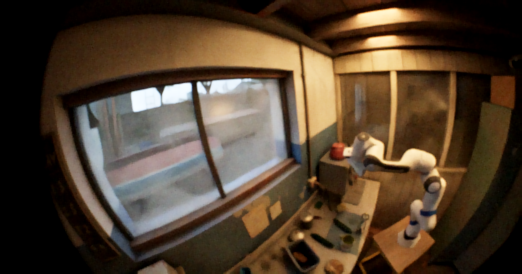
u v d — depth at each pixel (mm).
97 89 132
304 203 992
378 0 417
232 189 630
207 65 405
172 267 207
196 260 315
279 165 865
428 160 430
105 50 116
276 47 662
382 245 590
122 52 167
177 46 308
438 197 380
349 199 1028
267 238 678
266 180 735
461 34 342
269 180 754
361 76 2685
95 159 160
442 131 1274
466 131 840
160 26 244
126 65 188
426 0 276
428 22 330
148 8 173
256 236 607
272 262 554
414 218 503
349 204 984
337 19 624
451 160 1043
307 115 903
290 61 759
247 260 516
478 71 355
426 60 698
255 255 566
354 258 503
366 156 592
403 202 1008
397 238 589
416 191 906
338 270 435
